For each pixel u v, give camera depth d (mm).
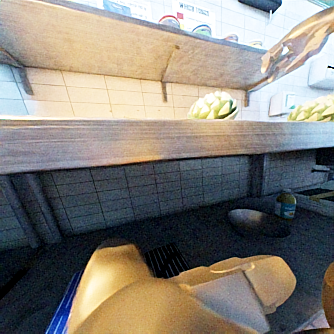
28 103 547
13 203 555
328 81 998
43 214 601
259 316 55
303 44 285
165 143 75
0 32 381
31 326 318
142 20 390
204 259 480
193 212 873
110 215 766
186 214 852
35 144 56
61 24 372
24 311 352
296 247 506
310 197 825
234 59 565
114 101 645
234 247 529
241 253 496
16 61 484
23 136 54
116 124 64
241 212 710
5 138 53
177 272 428
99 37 419
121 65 552
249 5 750
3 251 611
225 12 719
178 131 76
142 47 469
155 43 457
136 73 611
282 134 104
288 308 316
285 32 870
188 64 576
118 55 497
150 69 590
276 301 63
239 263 75
